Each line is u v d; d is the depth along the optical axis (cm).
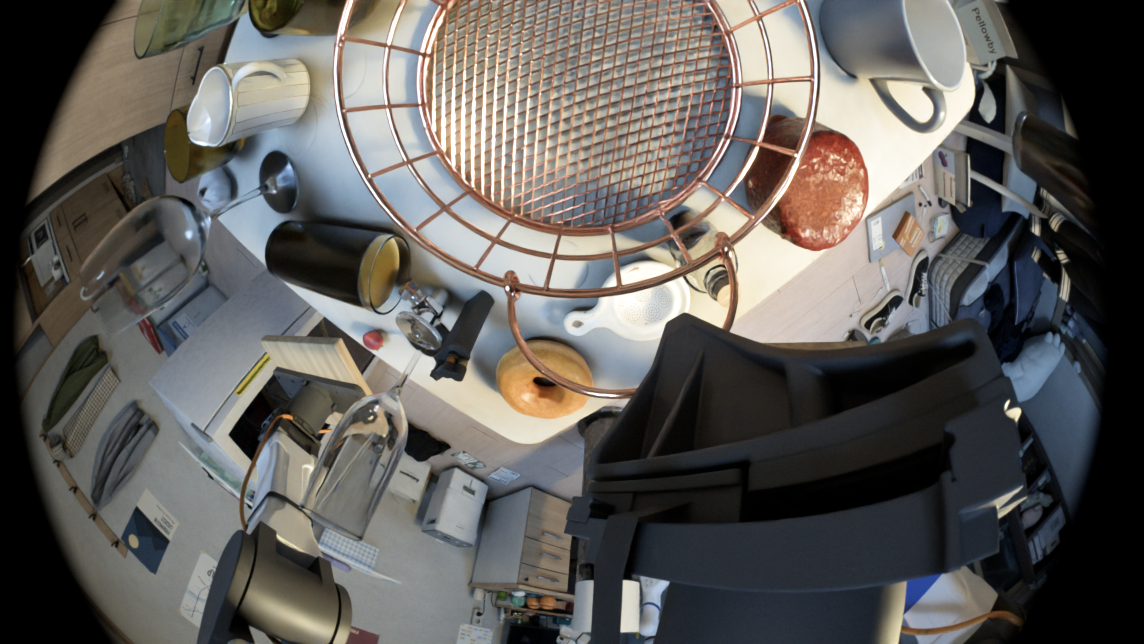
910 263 83.9
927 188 63.9
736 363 8.7
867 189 14.2
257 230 26.4
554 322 30.7
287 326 75.9
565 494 211.6
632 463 7.5
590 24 15.6
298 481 22.9
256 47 13.7
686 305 25.9
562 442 169.0
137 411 67.8
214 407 48.2
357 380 37.9
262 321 74.2
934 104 7.4
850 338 108.8
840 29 10.0
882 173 17.3
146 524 45.2
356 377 37.7
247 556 9.5
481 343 33.2
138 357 80.6
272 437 26.2
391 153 21.8
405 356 35.7
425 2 14.4
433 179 23.2
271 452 24.5
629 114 19.3
